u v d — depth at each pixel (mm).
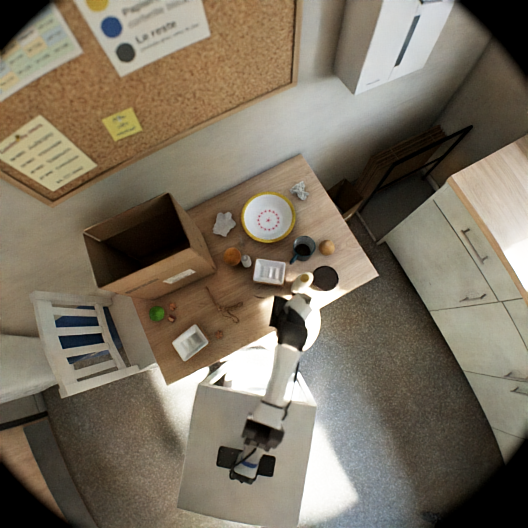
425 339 1702
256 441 663
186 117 750
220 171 1078
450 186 1018
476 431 1538
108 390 1758
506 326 1059
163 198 838
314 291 1088
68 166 689
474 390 1481
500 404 1276
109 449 1666
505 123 1198
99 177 779
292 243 1140
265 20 589
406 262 1624
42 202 745
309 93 908
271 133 1014
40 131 566
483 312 1169
